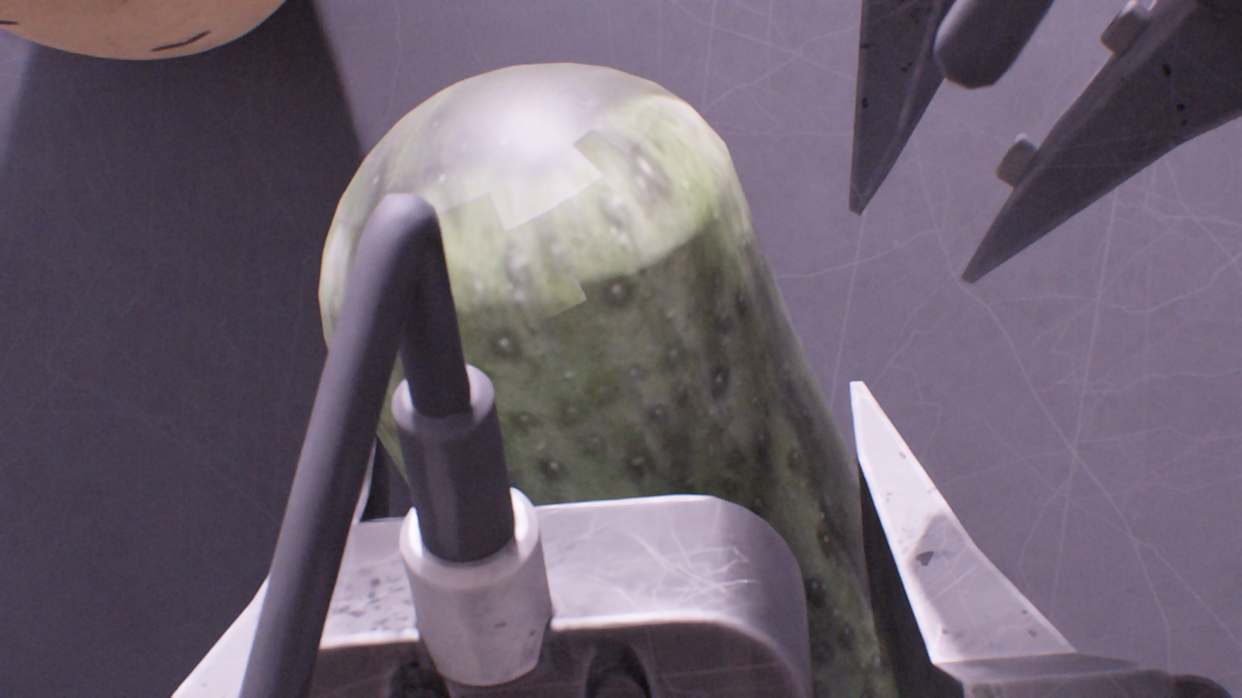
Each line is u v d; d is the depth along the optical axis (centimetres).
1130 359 49.2
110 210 52.3
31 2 44.8
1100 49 49.3
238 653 36.7
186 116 52.1
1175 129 33.2
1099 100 33.5
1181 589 49.0
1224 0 22.9
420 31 51.3
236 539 51.8
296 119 51.7
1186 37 32.4
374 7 51.5
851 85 50.0
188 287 52.0
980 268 36.0
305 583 21.3
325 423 21.4
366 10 51.5
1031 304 49.5
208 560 51.9
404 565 24.4
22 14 45.2
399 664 24.9
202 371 52.0
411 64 51.4
